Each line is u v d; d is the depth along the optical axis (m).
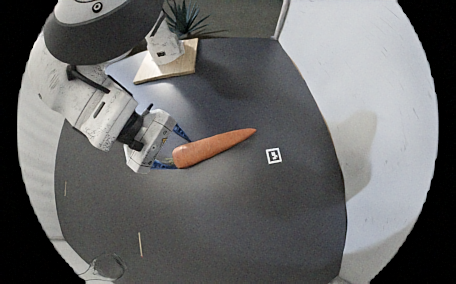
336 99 0.289
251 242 0.215
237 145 0.319
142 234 0.208
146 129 0.137
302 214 0.238
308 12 0.278
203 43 0.539
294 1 0.317
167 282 0.138
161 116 0.144
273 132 0.335
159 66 0.443
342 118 0.277
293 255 0.186
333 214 0.224
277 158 0.303
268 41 0.557
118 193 0.251
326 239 0.192
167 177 0.282
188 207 0.253
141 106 0.376
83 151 0.295
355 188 0.211
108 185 0.256
